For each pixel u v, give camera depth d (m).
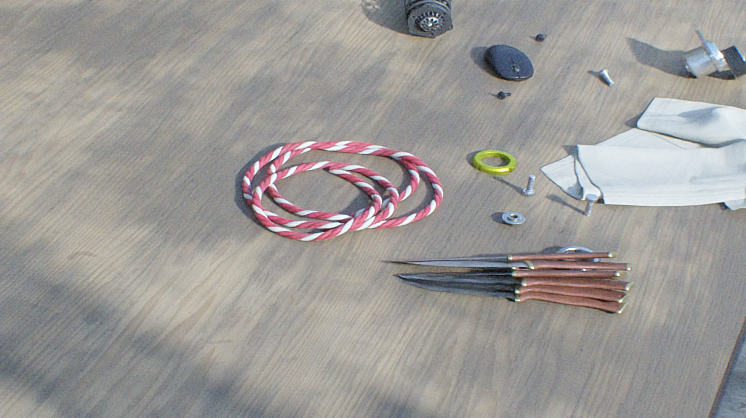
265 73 2.231
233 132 2.081
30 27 2.291
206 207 1.919
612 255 1.827
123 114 2.097
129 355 1.660
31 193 1.913
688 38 2.443
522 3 2.506
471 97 2.220
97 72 2.192
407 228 1.915
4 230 1.841
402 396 1.638
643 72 2.331
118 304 1.735
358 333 1.725
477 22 2.433
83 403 1.589
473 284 1.804
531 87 2.261
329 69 2.258
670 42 2.426
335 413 1.606
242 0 2.430
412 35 2.375
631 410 1.650
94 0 2.386
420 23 2.340
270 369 1.659
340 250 1.862
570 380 1.684
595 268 1.828
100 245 1.830
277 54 2.285
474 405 1.635
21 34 2.270
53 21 2.314
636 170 2.070
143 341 1.682
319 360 1.678
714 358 1.739
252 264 1.822
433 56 2.321
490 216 1.954
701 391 1.687
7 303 1.721
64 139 2.029
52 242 1.828
